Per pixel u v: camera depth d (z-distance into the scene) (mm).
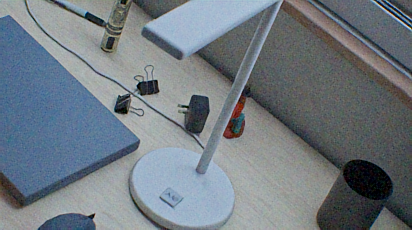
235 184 1522
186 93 1637
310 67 1596
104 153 1449
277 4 1289
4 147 1397
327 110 1607
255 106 1667
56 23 1664
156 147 1527
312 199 1550
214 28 1060
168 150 1507
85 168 1420
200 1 1095
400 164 1555
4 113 1444
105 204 1415
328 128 1619
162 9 1750
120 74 1621
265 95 1676
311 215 1524
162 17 1038
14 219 1345
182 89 1641
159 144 1534
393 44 1504
